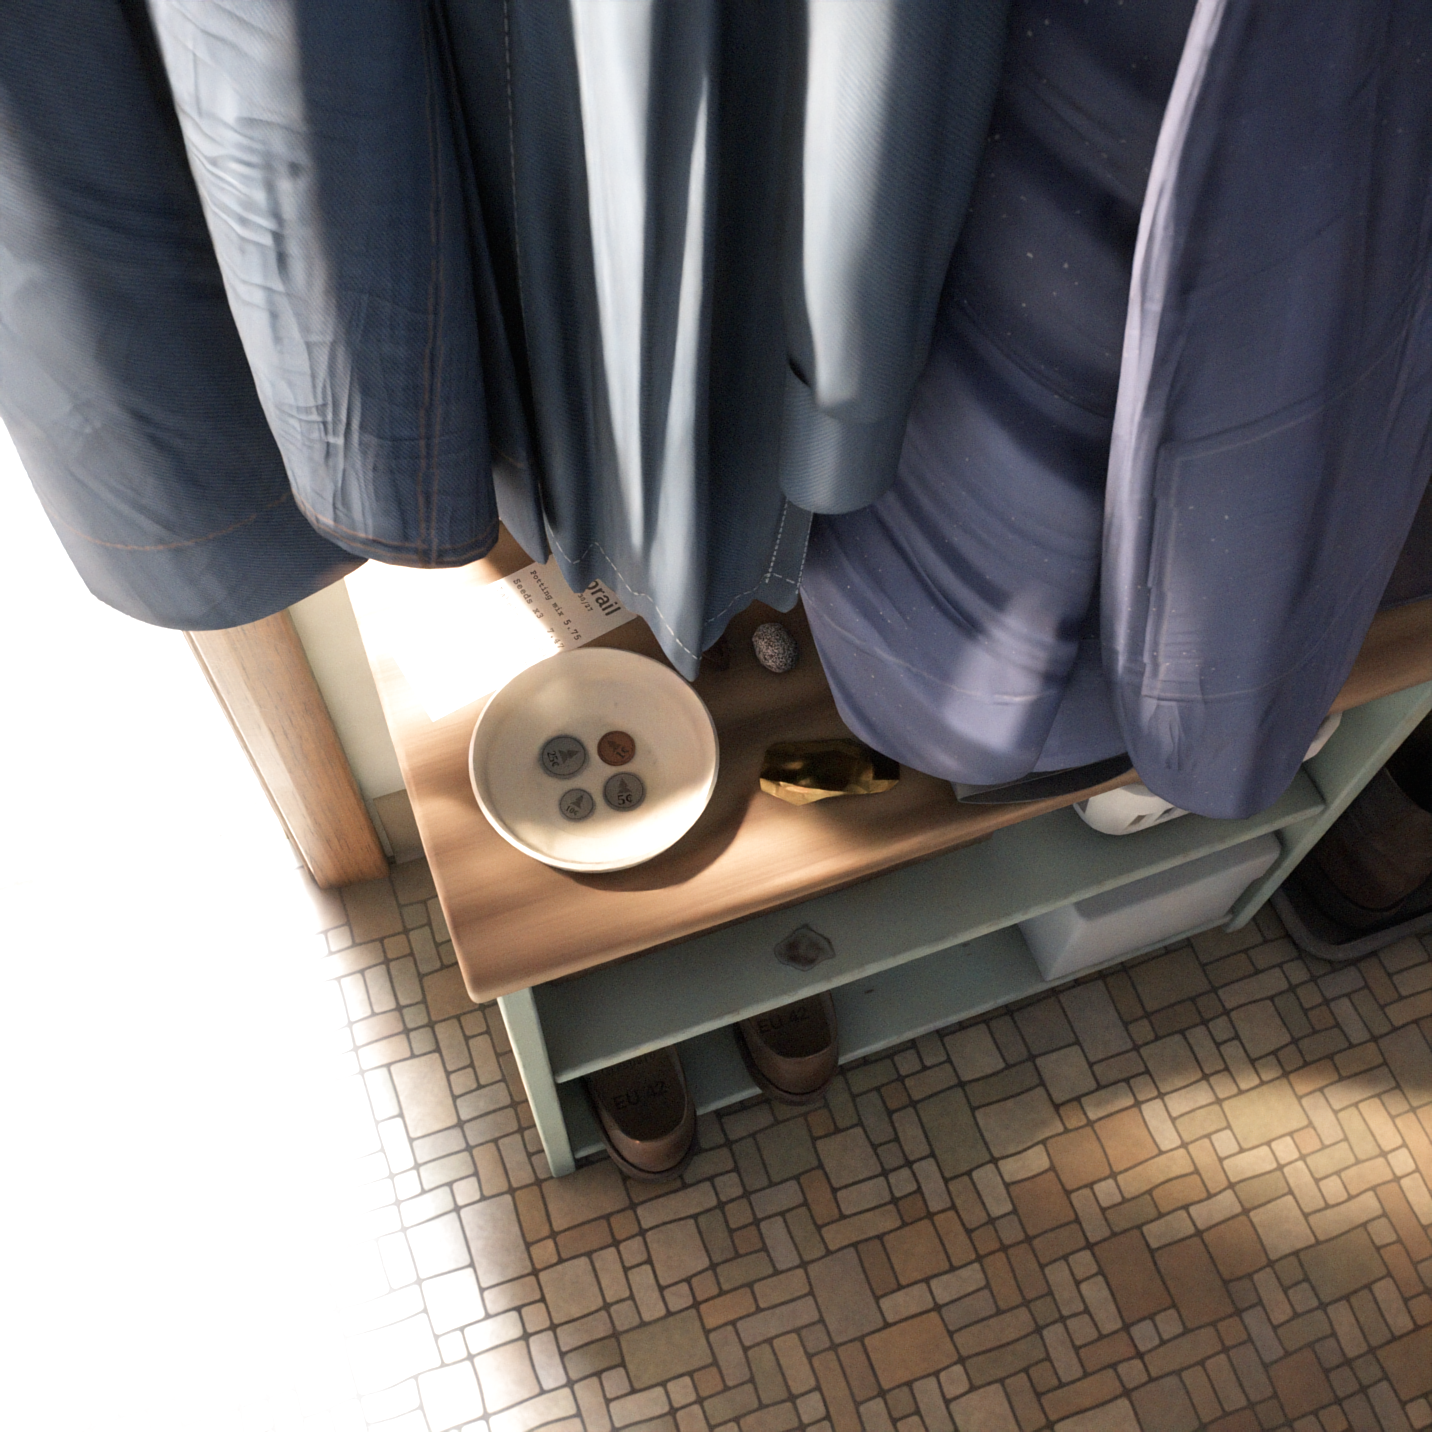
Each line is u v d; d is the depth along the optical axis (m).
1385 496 0.526
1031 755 0.613
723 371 0.467
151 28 0.398
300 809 1.086
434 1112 1.126
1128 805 0.912
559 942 0.717
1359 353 0.418
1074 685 0.630
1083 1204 1.106
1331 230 0.371
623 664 0.763
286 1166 1.104
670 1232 1.089
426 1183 1.101
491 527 0.526
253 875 1.212
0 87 0.370
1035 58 0.369
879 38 0.313
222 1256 1.072
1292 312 0.388
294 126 0.373
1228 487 0.447
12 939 1.180
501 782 0.742
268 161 0.381
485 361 0.510
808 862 0.739
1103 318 0.422
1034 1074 1.152
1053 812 1.004
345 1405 1.027
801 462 0.461
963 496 0.499
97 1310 1.051
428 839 0.740
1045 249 0.410
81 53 0.373
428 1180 1.102
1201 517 0.460
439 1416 1.026
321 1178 1.100
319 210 0.393
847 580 0.581
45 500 0.538
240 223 0.398
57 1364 1.033
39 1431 1.011
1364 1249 1.094
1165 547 0.475
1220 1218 1.103
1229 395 0.409
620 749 0.759
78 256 0.414
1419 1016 1.180
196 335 0.453
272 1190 1.095
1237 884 1.096
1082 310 0.421
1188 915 1.136
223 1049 1.144
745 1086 1.107
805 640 0.799
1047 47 0.366
